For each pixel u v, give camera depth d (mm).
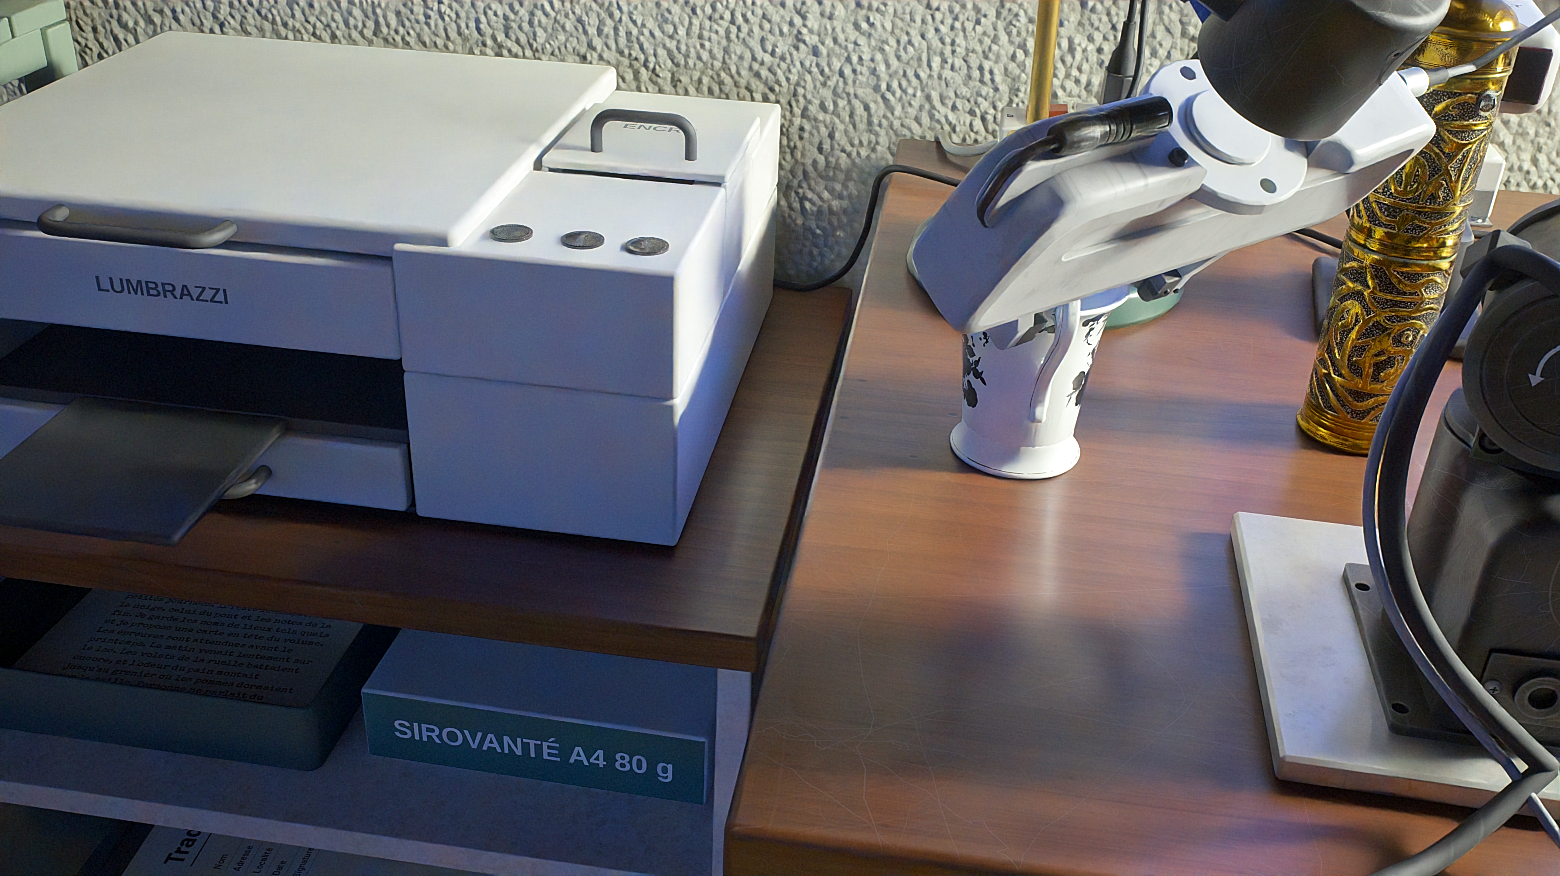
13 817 996
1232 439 655
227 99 877
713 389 832
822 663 500
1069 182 446
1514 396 424
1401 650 494
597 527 768
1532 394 421
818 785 447
